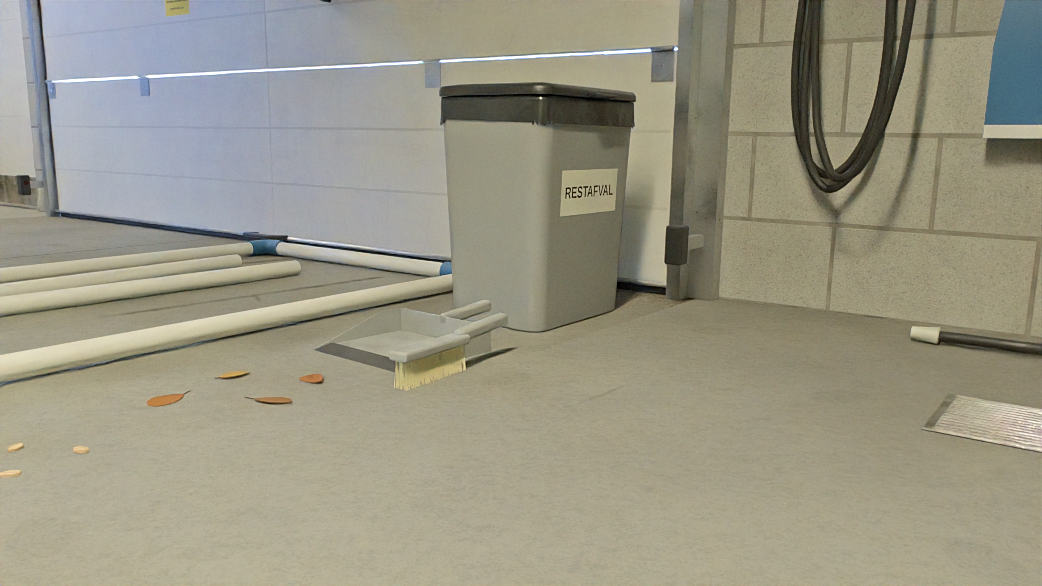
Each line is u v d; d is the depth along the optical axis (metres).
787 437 1.118
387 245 2.664
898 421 1.189
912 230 1.821
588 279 1.808
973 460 1.046
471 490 0.934
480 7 2.320
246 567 0.761
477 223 1.722
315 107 2.763
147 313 1.824
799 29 1.838
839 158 1.887
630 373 1.413
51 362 1.337
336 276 2.342
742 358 1.522
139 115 3.363
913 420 1.194
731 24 1.962
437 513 0.876
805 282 1.972
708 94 1.995
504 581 0.744
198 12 3.046
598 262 1.830
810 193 1.935
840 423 1.177
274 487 0.934
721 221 2.058
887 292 1.869
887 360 1.524
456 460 1.021
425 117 2.494
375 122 2.616
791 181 1.956
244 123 2.988
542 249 1.656
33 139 4.023
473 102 1.669
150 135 3.339
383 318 1.654
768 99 1.959
